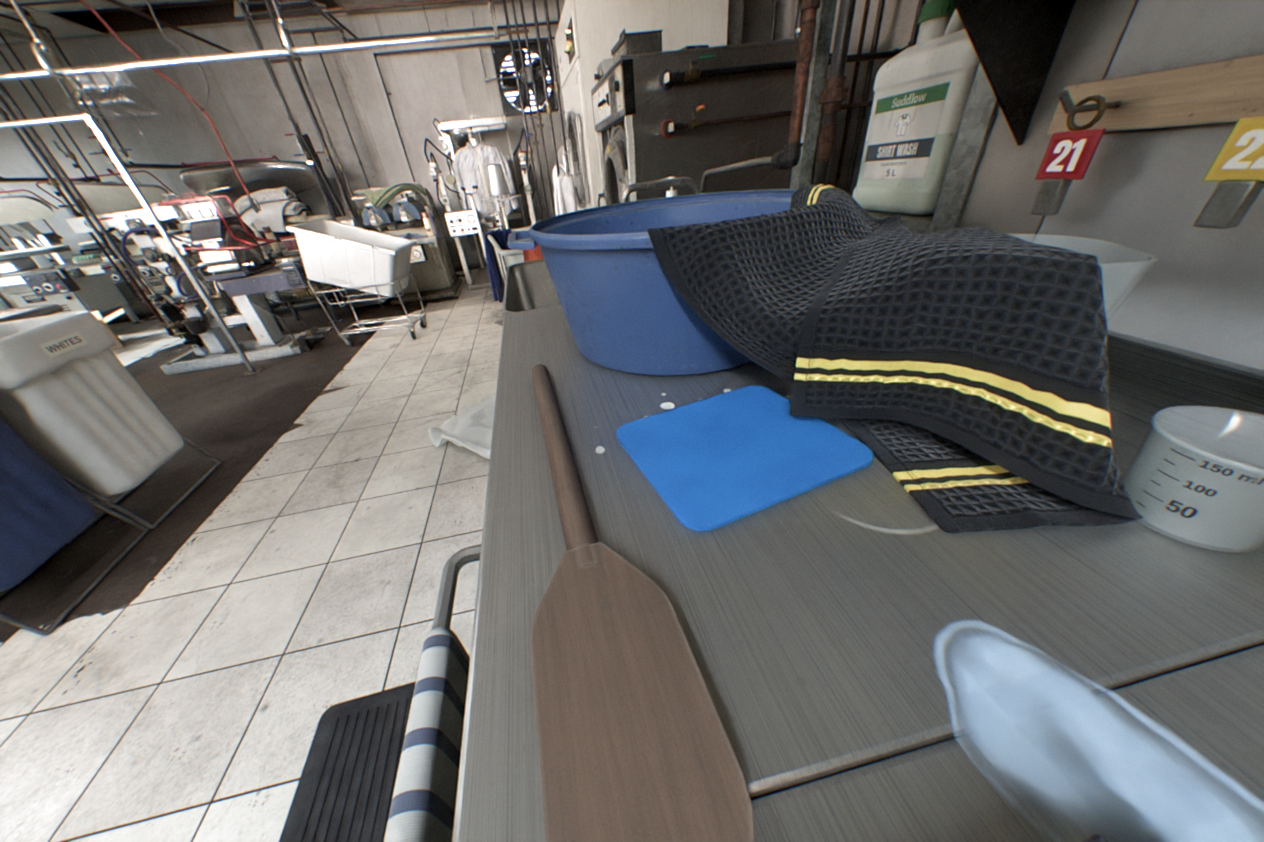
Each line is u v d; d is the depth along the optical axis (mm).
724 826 145
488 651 230
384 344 3464
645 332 453
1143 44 341
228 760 960
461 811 172
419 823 208
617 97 1907
